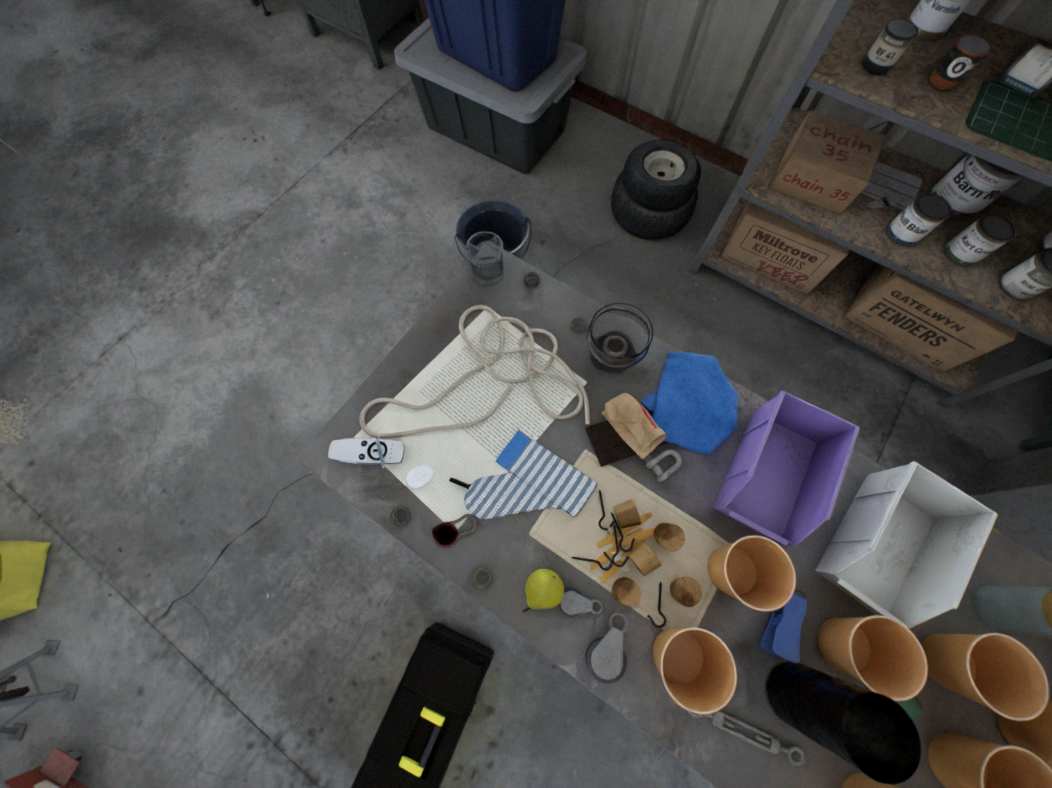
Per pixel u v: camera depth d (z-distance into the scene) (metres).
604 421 0.915
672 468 0.877
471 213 1.915
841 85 1.185
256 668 1.513
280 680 1.500
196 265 2.081
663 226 2.004
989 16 1.425
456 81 1.942
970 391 1.684
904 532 0.843
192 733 1.450
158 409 1.836
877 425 1.793
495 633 1.544
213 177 2.266
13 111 2.438
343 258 2.089
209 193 2.230
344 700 1.479
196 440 1.790
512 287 1.041
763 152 1.432
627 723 1.452
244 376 1.885
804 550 0.837
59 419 1.824
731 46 1.873
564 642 0.787
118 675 1.508
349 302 2.007
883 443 1.767
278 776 1.409
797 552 0.836
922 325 1.637
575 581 0.821
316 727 1.453
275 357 1.915
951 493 0.770
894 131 1.804
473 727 1.451
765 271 1.868
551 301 1.027
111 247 2.120
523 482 0.880
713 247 1.951
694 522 0.855
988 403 1.822
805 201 1.549
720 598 0.810
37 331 1.966
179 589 1.600
